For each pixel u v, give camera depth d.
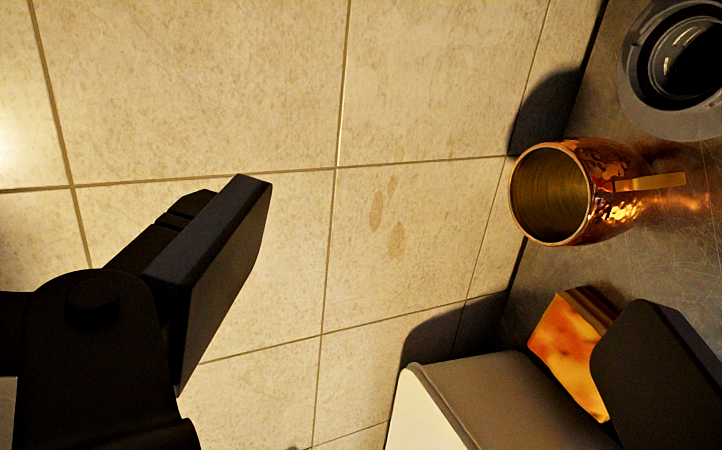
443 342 0.586
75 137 0.290
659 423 0.075
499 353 0.541
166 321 0.054
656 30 0.297
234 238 0.069
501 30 0.391
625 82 0.328
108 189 0.315
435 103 0.398
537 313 0.520
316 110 0.353
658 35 0.297
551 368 0.453
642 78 0.309
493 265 0.551
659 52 0.304
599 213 0.335
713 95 0.264
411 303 0.519
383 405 0.597
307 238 0.410
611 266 0.427
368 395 0.571
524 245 0.559
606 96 0.412
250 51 0.311
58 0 0.254
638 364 0.084
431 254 0.493
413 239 0.470
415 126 0.401
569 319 0.426
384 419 0.615
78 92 0.279
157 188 0.329
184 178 0.335
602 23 0.407
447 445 0.629
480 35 0.384
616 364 0.090
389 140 0.396
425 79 0.382
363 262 0.455
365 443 0.624
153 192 0.329
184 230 0.064
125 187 0.319
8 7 0.246
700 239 0.353
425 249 0.485
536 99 0.448
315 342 0.481
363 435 0.612
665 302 0.384
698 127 0.287
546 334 0.453
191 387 0.437
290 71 0.329
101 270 0.051
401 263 0.479
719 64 0.326
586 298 0.442
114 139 0.301
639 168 0.349
